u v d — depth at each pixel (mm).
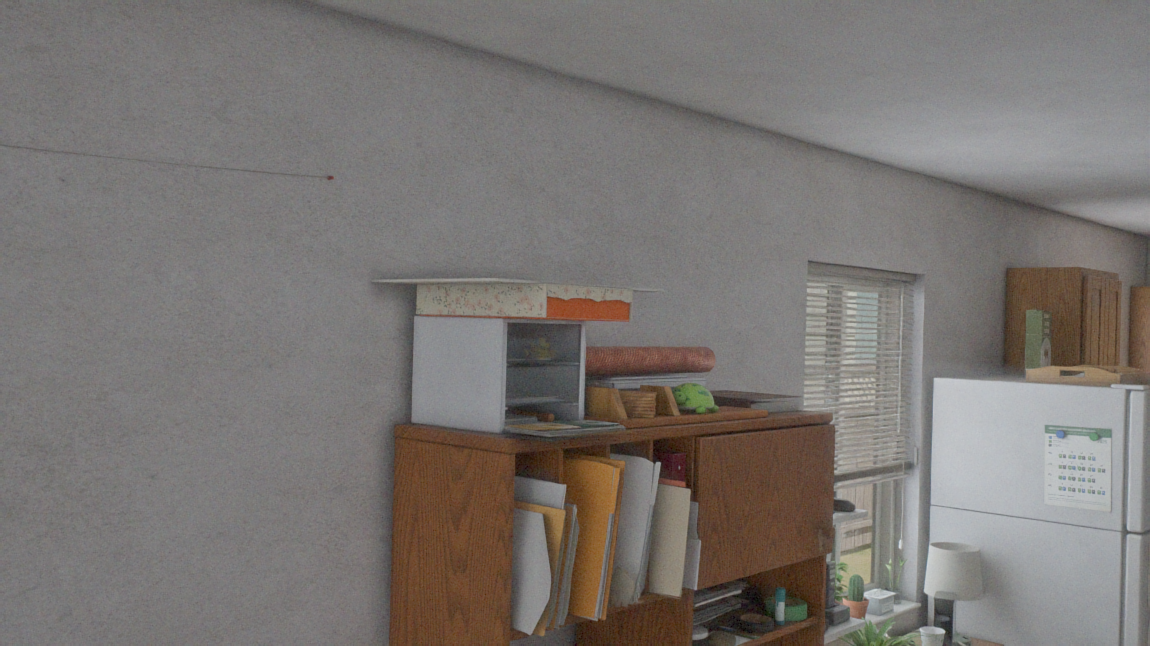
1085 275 4448
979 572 3807
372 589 2169
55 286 1699
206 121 1883
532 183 2484
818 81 2553
